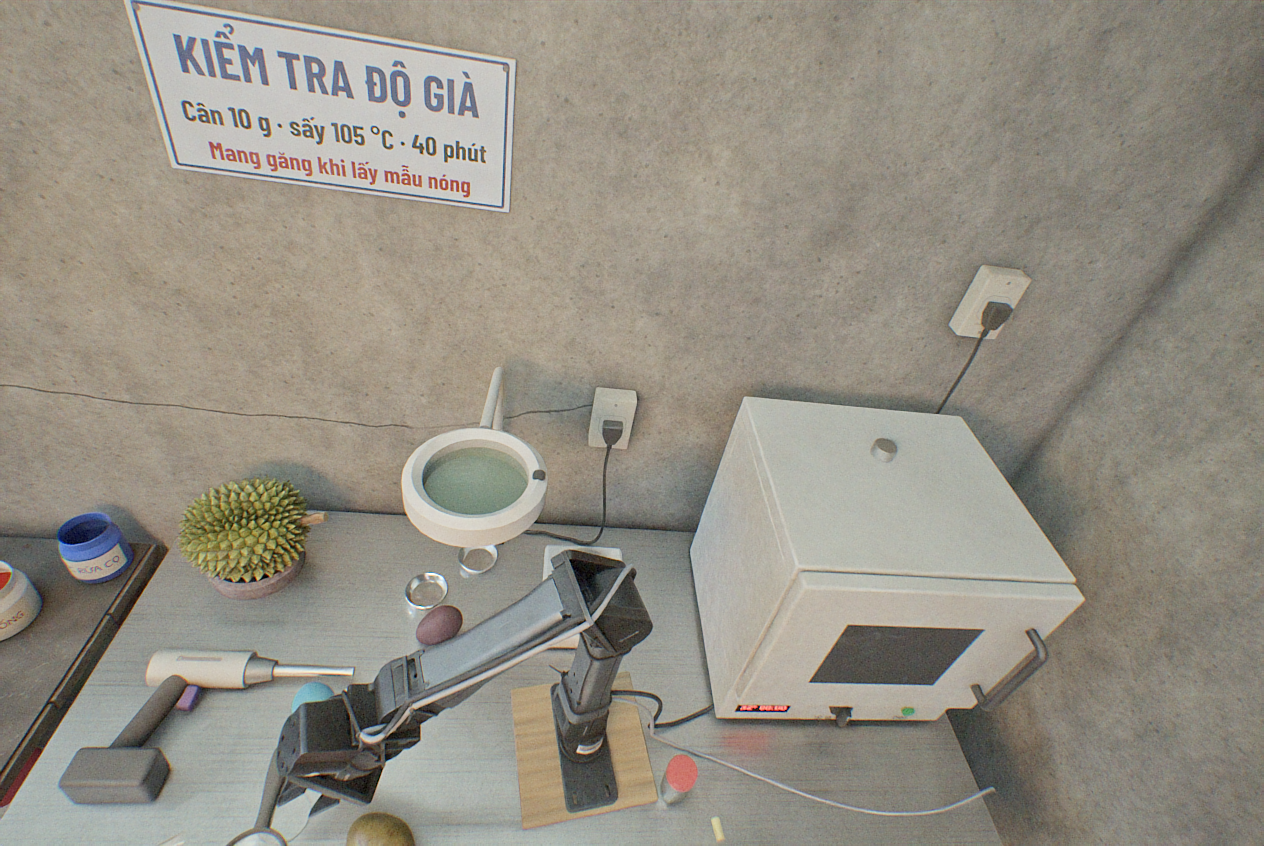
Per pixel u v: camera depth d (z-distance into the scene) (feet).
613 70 2.627
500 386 3.106
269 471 3.936
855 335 3.555
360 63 2.545
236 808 2.796
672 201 2.997
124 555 3.923
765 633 2.888
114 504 4.034
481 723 3.240
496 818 2.927
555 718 3.255
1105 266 3.371
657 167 2.892
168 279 3.092
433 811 2.908
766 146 2.862
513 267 3.163
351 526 4.036
